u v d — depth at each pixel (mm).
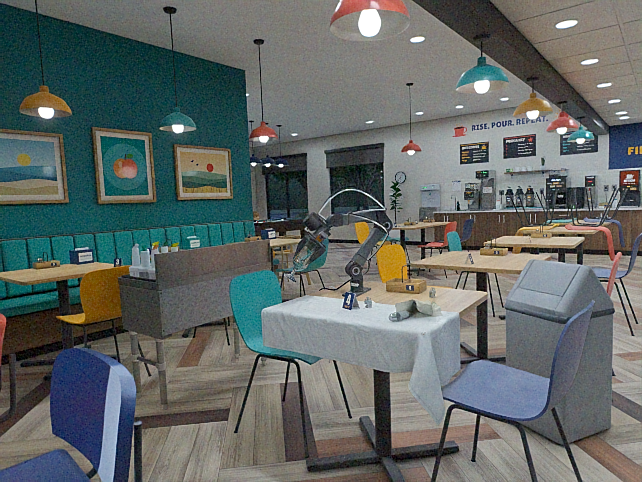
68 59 4332
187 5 4081
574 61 4156
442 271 7121
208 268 2797
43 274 3242
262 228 9367
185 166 5398
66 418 984
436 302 1896
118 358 3459
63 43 4293
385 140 11429
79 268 3499
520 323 2244
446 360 1584
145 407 2683
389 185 11484
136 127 4902
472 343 3602
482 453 2064
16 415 2646
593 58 4079
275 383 2962
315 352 1733
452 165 10409
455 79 7051
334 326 1667
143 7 4085
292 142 13368
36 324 3676
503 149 9666
